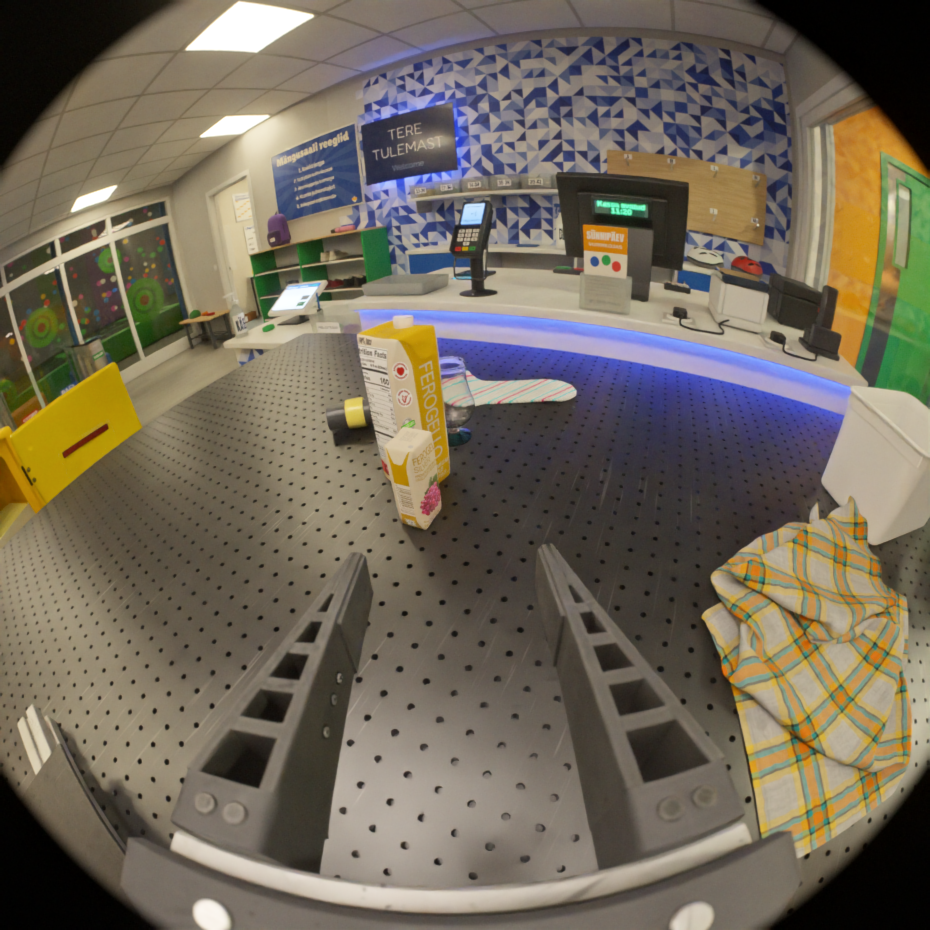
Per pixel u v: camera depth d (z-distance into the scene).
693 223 1.876
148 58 0.692
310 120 2.431
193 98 1.466
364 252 2.753
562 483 0.467
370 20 1.170
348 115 2.308
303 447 0.578
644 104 1.525
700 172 1.644
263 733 0.054
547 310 0.884
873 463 0.302
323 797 0.059
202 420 0.703
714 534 0.375
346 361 0.871
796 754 0.169
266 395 0.762
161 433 0.681
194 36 0.723
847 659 0.215
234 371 0.930
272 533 0.427
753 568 0.293
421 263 2.612
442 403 0.423
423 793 0.207
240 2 0.605
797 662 0.234
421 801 0.202
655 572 0.347
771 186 1.451
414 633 0.319
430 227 2.730
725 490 0.430
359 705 0.265
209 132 2.289
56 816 0.085
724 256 1.907
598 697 0.062
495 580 0.360
